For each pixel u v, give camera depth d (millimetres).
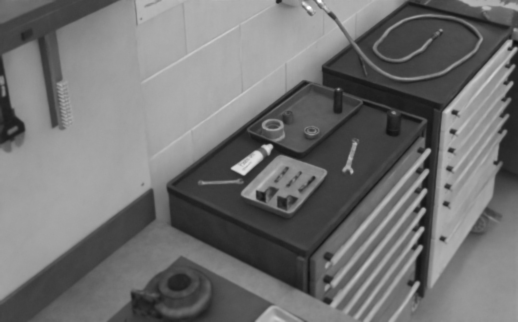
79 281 1827
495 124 2994
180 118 2191
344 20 2941
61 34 1617
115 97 1803
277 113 2366
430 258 2697
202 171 2115
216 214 1951
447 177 2608
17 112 1564
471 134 2616
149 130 2085
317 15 2743
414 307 2868
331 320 1712
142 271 1856
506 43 2897
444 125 2465
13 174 1592
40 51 1578
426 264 2674
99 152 1799
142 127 1912
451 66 2634
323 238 1863
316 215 1941
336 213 1948
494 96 2887
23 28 1255
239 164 2108
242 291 1790
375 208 2031
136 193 1951
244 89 2444
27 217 1653
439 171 2541
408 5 3148
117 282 1824
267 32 2484
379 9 3184
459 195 2663
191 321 1709
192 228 2042
